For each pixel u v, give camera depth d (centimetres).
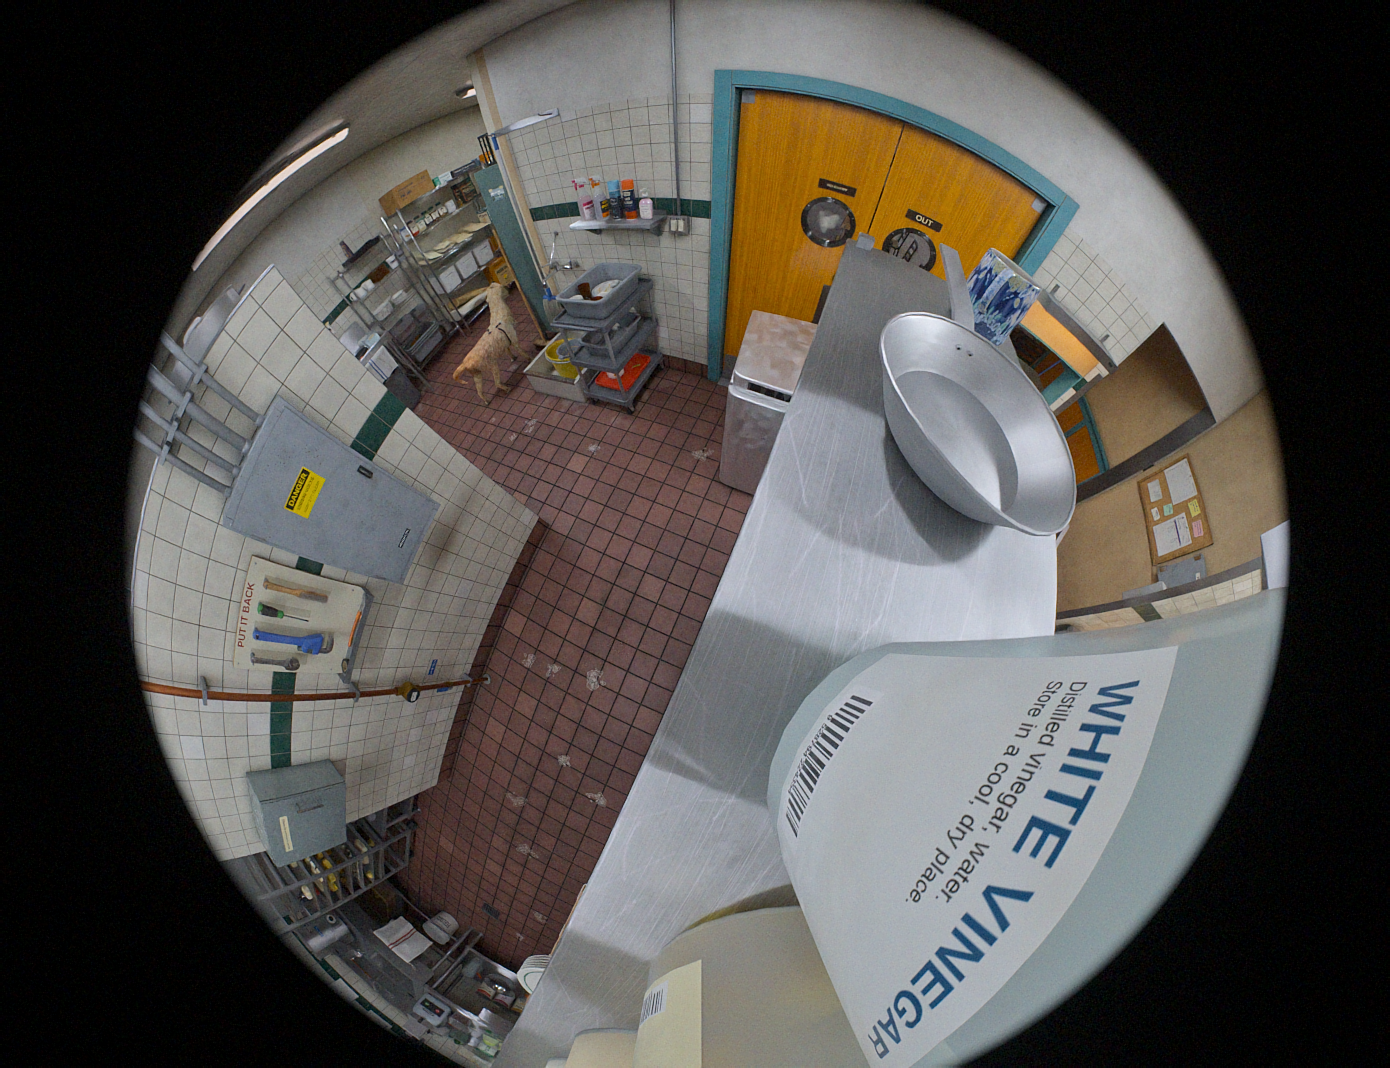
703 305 171.3
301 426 35.5
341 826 40.8
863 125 45.4
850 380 21.3
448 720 139.5
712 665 15.4
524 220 124.7
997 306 20.2
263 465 26.9
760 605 16.3
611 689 169.5
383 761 86.1
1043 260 51.8
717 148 73.1
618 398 209.8
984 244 67.9
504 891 115.0
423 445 88.3
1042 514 14.9
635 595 186.3
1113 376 99.5
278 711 34.2
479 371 205.7
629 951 9.2
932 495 18.5
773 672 15.3
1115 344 51.6
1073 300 55.4
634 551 194.3
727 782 13.5
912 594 16.5
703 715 14.6
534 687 167.7
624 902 10.8
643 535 197.4
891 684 9.2
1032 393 16.9
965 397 21.0
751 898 11.0
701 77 37.8
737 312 173.1
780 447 19.2
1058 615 98.1
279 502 34.2
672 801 13.1
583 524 199.2
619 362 178.9
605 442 218.0
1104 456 117.0
